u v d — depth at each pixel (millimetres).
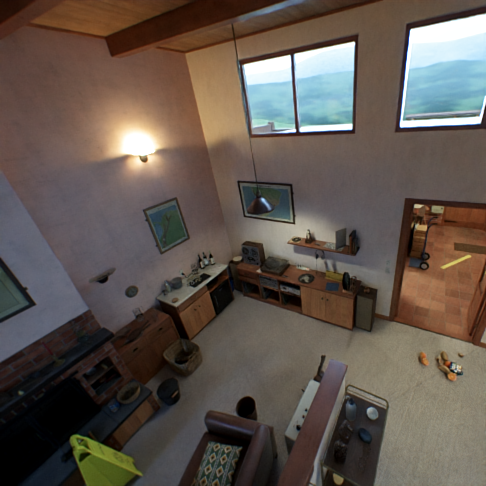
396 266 3848
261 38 3275
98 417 2936
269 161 4075
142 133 3521
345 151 3431
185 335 4274
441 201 3143
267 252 5081
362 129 3204
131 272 3691
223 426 2583
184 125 4085
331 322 4424
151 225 3825
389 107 2958
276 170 4091
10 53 2353
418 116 6699
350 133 3337
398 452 2737
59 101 2706
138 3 2228
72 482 2539
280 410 3221
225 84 3817
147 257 3876
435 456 2681
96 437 2747
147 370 3688
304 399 2641
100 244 3272
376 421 2365
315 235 4321
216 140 4388
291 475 1828
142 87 3427
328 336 4206
